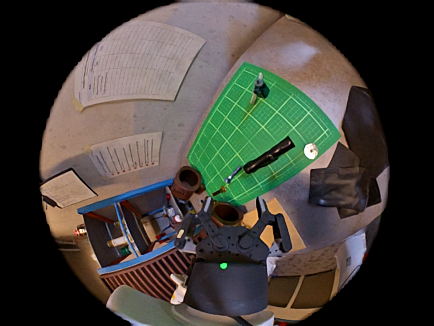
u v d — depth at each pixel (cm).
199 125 34.5
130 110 17.0
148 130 26.9
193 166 43.2
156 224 134.7
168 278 78.9
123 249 34.7
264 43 8.0
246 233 9.7
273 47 7.5
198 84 22.2
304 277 41.3
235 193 29.9
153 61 9.5
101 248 20.9
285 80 11.3
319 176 12.5
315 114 10.1
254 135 21.3
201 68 17.4
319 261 14.3
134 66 7.8
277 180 19.8
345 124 5.2
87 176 17.1
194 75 18.8
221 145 29.3
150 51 6.6
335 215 9.2
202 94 26.5
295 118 13.6
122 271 44.4
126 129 20.6
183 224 11.8
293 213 18.0
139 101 16.8
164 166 50.6
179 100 24.4
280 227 9.1
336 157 8.9
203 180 40.3
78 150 9.5
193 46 9.9
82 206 19.3
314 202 13.4
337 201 8.6
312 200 14.0
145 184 52.8
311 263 17.6
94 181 21.6
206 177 38.3
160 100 20.7
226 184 31.7
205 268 5.2
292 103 12.8
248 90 18.3
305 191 15.4
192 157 42.1
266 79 14.1
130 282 38.9
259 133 20.3
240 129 23.5
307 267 18.6
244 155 24.7
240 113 22.0
